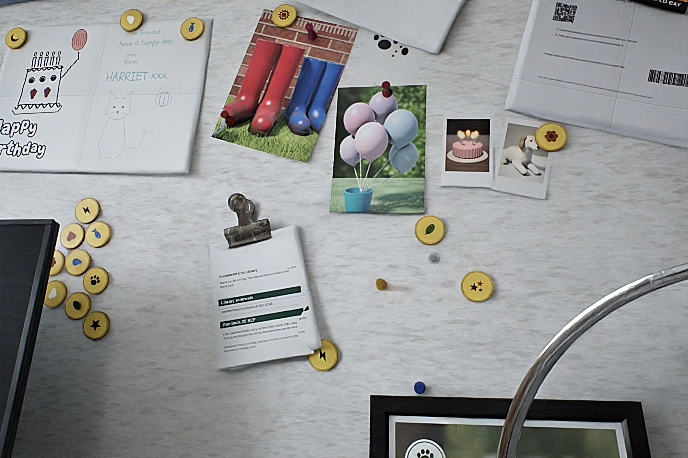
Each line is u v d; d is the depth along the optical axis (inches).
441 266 20.70
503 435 16.71
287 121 23.34
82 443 21.57
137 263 23.02
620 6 21.88
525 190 20.67
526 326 19.64
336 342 20.72
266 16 24.81
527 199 20.72
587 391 18.78
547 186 20.70
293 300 21.17
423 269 20.79
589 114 20.95
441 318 20.24
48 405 22.21
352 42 23.69
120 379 21.92
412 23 23.25
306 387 20.52
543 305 19.71
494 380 19.40
